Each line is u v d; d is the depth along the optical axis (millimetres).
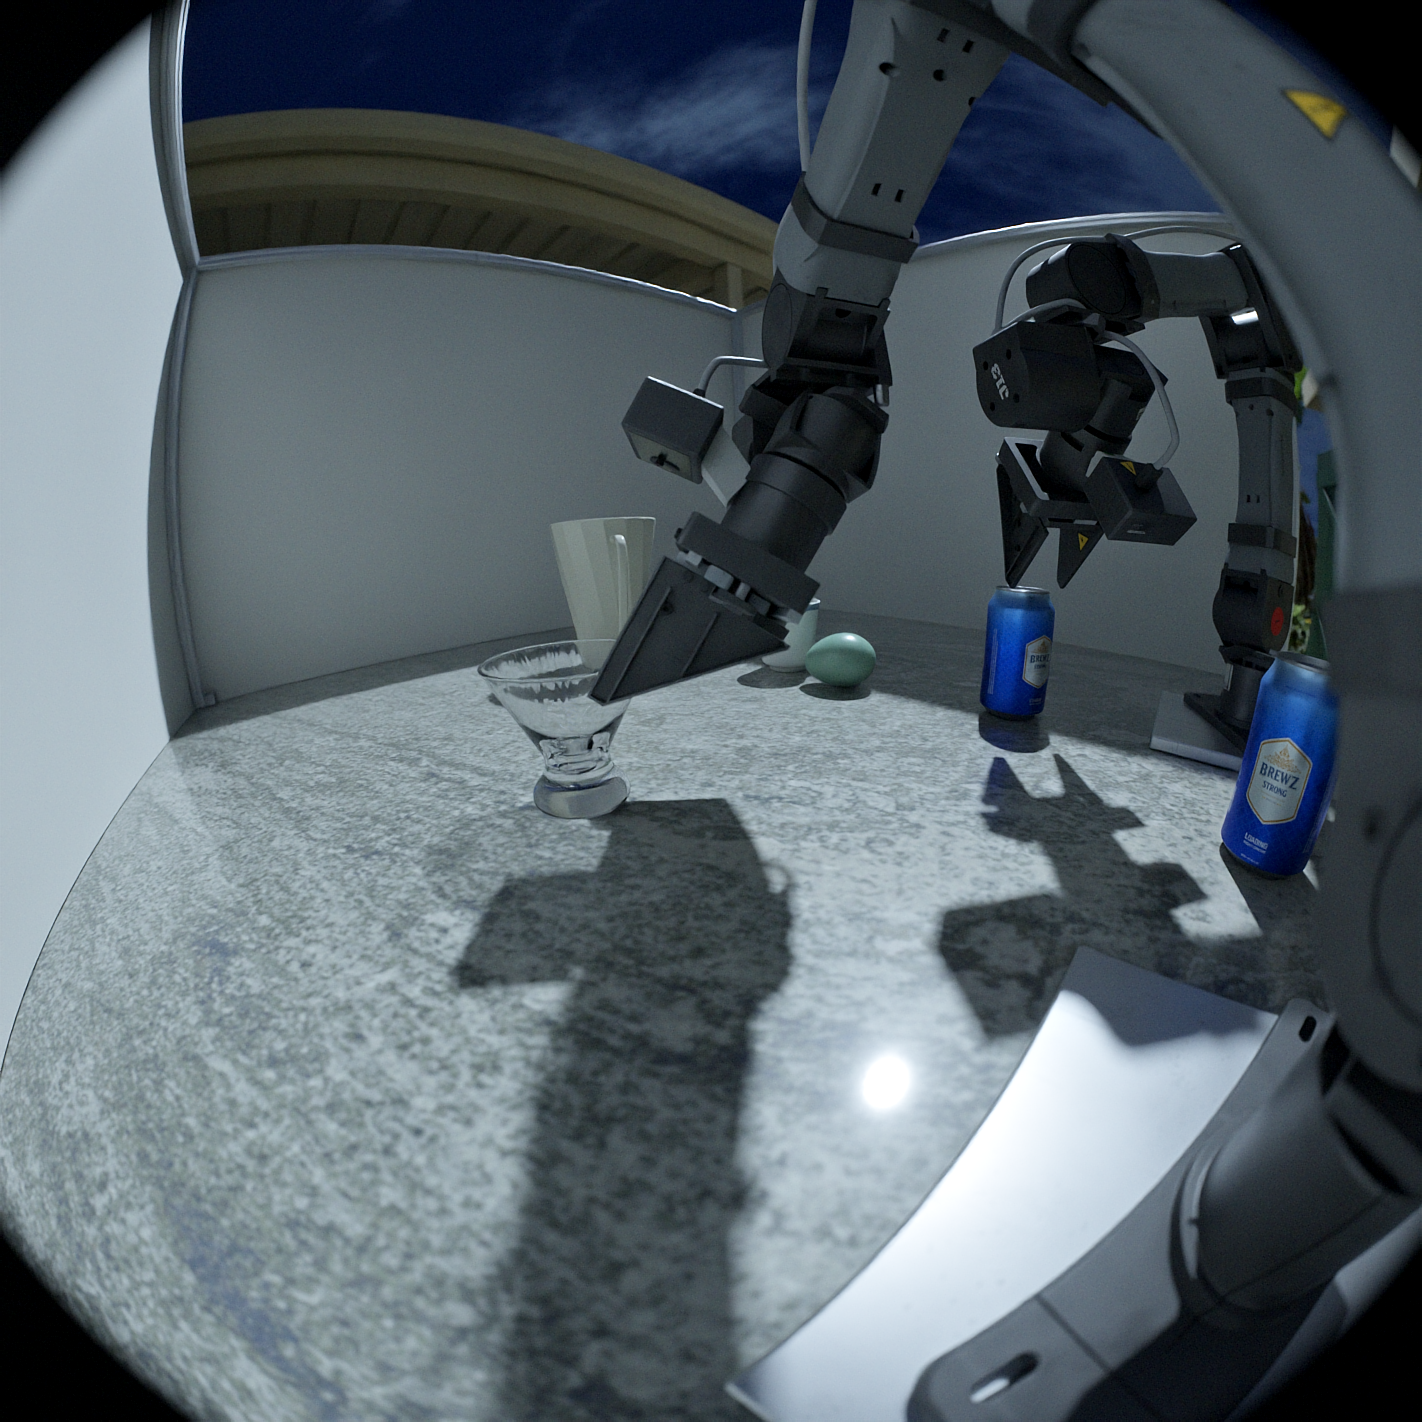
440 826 303
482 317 771
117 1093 72
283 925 197
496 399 842
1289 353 202
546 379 894
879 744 414
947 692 543
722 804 330
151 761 378
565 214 1364
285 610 684
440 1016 163
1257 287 186
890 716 477
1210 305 217
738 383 1184
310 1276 53
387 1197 89
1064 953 179
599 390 974
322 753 419
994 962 183
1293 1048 76
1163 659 668
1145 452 606
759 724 469
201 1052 112
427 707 552
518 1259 80
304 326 565
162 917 176
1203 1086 89
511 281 779
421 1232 81
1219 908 176
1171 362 517
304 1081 119
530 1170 109
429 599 857
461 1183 100
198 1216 51
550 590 1016
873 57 95
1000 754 381
